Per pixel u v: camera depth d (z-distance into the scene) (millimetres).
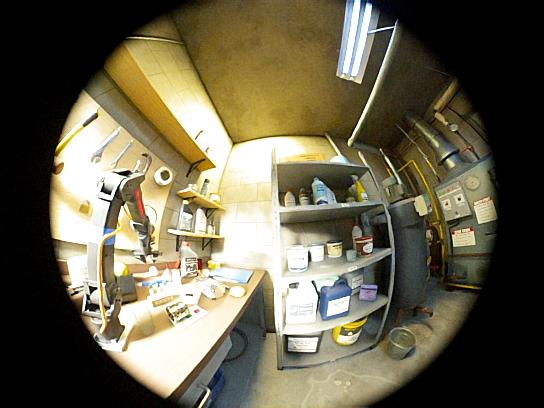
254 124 1124
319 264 489
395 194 463
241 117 979
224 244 852
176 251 432
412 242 224
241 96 675
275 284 352
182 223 460
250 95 682
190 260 387
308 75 413
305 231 820
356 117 773
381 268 526
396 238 367
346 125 970
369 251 371
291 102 796
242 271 603
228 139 1236
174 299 131
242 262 777
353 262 370
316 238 786
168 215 423
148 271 170
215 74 312
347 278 495
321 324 238
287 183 800
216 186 1048
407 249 247
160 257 292
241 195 1019
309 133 1273
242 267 760
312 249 603
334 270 349
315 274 356
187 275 328
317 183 590
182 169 540
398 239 345
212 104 659
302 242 790
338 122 964
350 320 191
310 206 466
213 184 989
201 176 783
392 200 496
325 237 777
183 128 320
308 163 560
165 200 393
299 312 318
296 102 790
